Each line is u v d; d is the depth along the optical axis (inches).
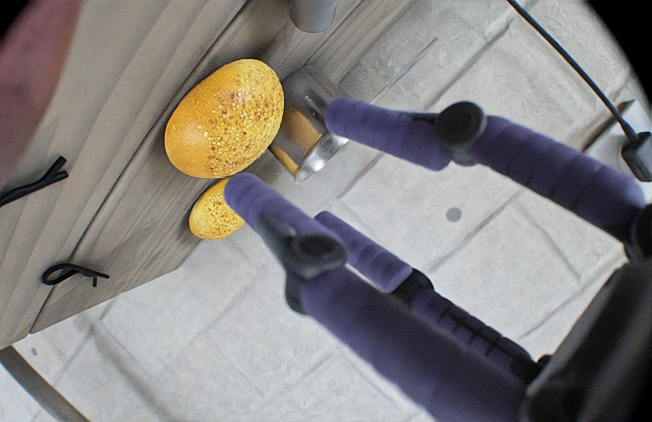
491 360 3.66
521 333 12.94
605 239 11.52
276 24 6.45
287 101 8.68
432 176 12.62
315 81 8.81
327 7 5.45
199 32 5.05
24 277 6.24
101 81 4.32
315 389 15.56
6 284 5.86
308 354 15.27
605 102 9.77
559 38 10.56
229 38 5.73
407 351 2.10
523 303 12.71
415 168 12.70
